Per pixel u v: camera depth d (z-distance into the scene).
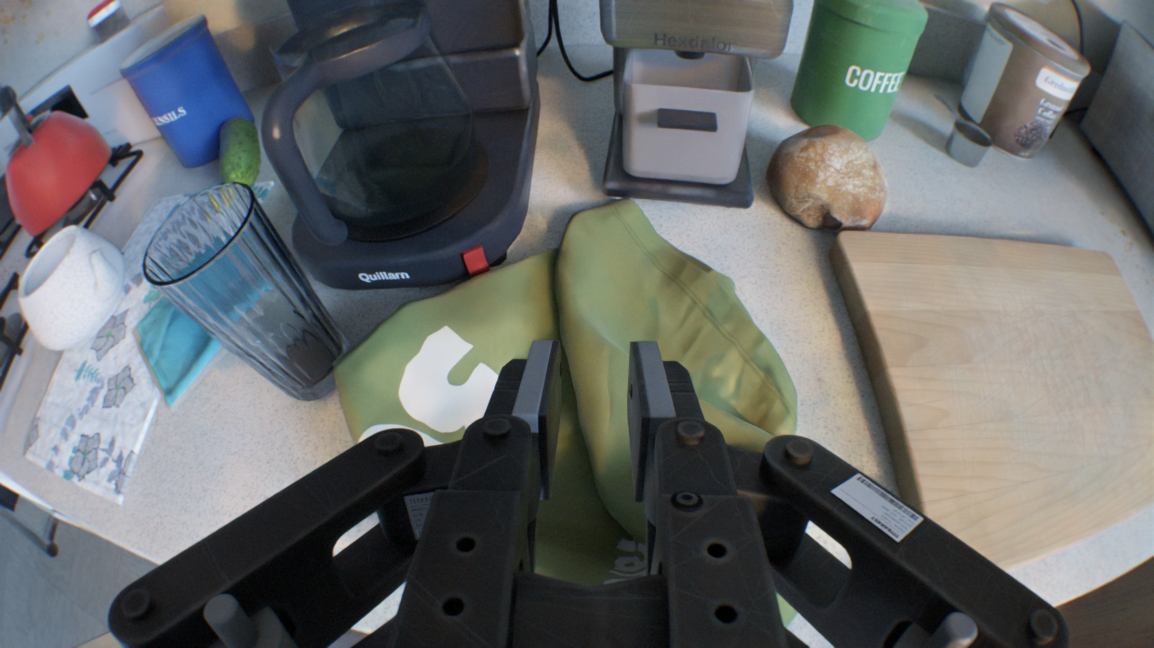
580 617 0.050
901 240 0.309
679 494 0.061
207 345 0.307
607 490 0.223
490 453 0.078
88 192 0.519
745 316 0.285
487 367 0.277
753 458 0.082
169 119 0.421
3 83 0.470
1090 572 0.176
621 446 0.237
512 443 0.080
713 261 0.336
